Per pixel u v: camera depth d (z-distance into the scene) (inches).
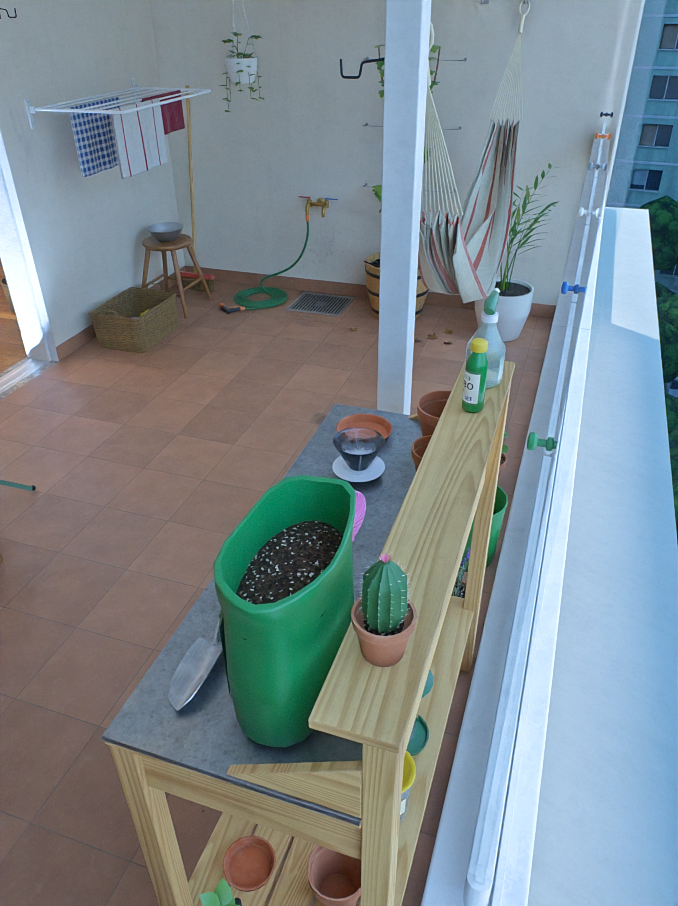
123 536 108.77
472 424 55.74
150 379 152.86
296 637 35.57
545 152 158.70
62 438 133.02
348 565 39.82
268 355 162.15
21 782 75.01
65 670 87.36
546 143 157.68
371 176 174.27
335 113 169.22
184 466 124.62
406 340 72.70
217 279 204.28
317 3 158.03
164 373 155.18
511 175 139.80
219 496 117.07
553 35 146.67
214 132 181.55
